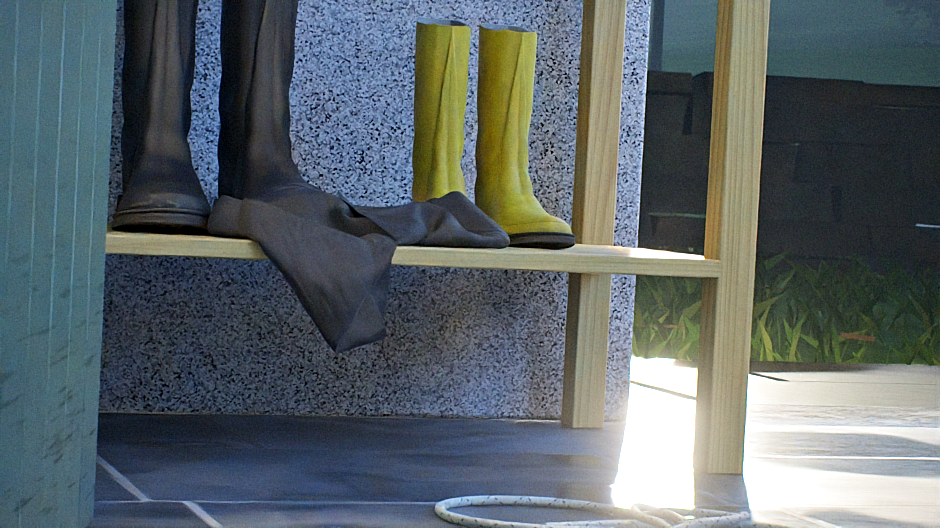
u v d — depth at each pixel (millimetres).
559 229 2605
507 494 2279
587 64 2937
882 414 3368
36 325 1564
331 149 2911
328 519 2051
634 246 3046
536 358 3011
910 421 3281
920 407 3519
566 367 2969
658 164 10215
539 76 2992
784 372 4154
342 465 2440
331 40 2903
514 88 2701
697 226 10244
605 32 2927
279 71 2621
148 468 2335
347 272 2358
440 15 2946
